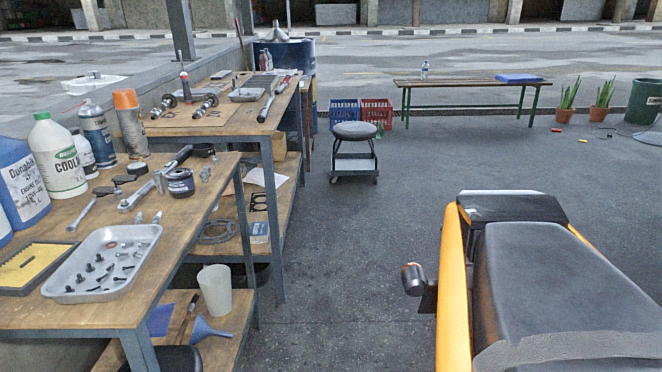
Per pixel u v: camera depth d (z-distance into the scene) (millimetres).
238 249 1614
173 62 2169
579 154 3222
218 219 1830
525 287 384
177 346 1170
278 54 3317
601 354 309
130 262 720
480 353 345
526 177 2829
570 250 430
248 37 3623
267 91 1873
